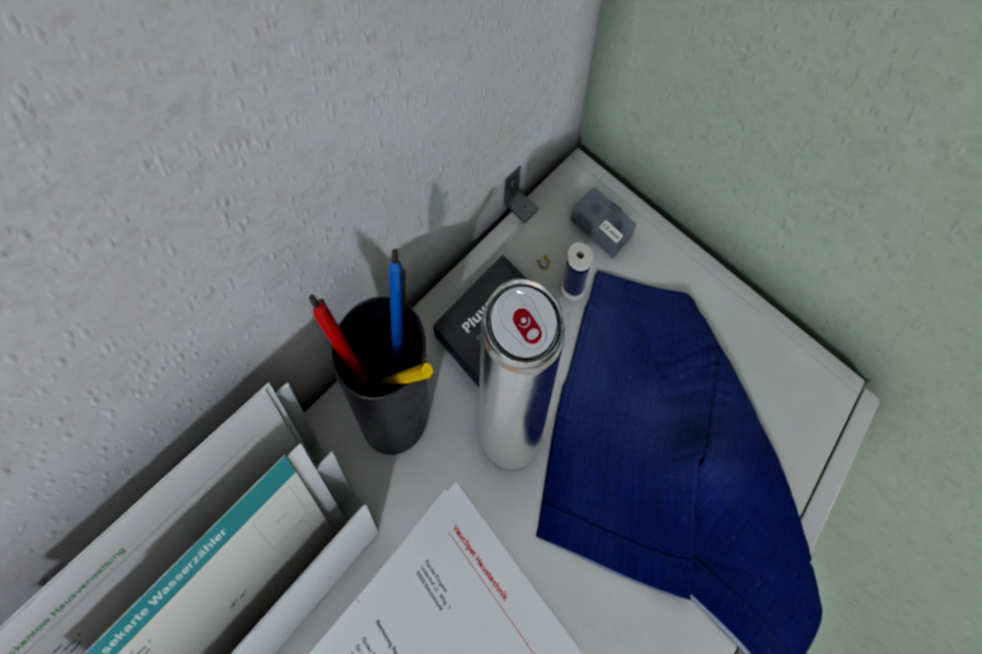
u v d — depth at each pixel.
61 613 0.304
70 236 0.250
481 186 0.519
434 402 0.460
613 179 0.594
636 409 0.458
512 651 0.370
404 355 0.442
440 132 0.427
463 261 0.534
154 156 0.261
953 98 0.352
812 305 0.506
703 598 0.388
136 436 0.341
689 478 0.410
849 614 0.679
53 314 0.262
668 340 0.487
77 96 0.224
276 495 0.332
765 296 0.542
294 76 0.299
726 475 0.411
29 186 0.227
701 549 0.404
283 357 0.416
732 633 0.378
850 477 0.571
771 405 0.466
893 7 0.353
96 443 0.320
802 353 0.492
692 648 0.374
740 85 0.457
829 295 0.488
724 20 0.441
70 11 0.208
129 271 0.281
